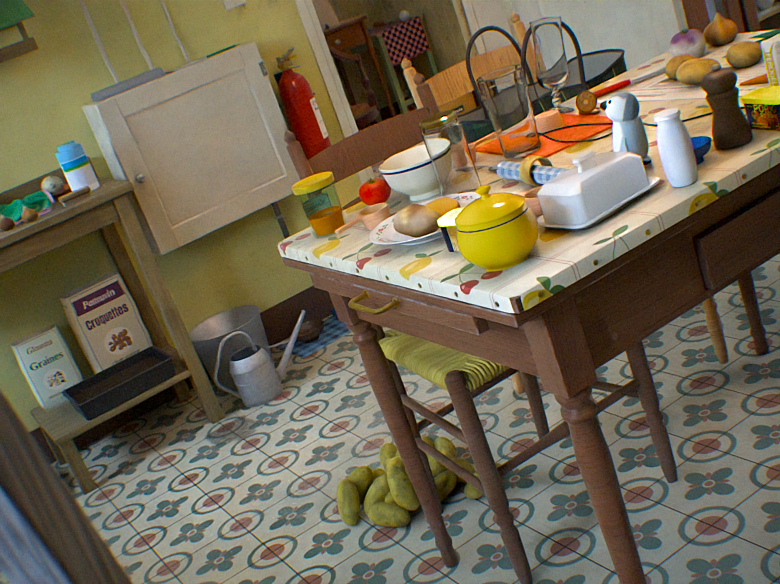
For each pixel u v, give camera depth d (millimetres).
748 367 2490
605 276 1429
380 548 2309
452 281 1428
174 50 3442
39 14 3226
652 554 1976
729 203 1525
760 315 2497
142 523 2810
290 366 3507
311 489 2666
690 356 2636
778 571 1818
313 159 2126
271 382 3284
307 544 2428
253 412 3253
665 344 2741
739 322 2714
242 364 3246
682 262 1495
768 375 2426
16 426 515
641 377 2078
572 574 2001
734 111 1536
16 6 2985
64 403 3307
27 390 3357
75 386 3238
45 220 2930
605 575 1966
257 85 3404
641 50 3581
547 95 2294
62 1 3254
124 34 3358
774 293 2799
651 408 2101
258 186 3459
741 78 1898
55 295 3360
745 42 1954
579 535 2107
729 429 2275
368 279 1650
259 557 2446
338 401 3112
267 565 2402
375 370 1994
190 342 3200
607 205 1448
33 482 517
